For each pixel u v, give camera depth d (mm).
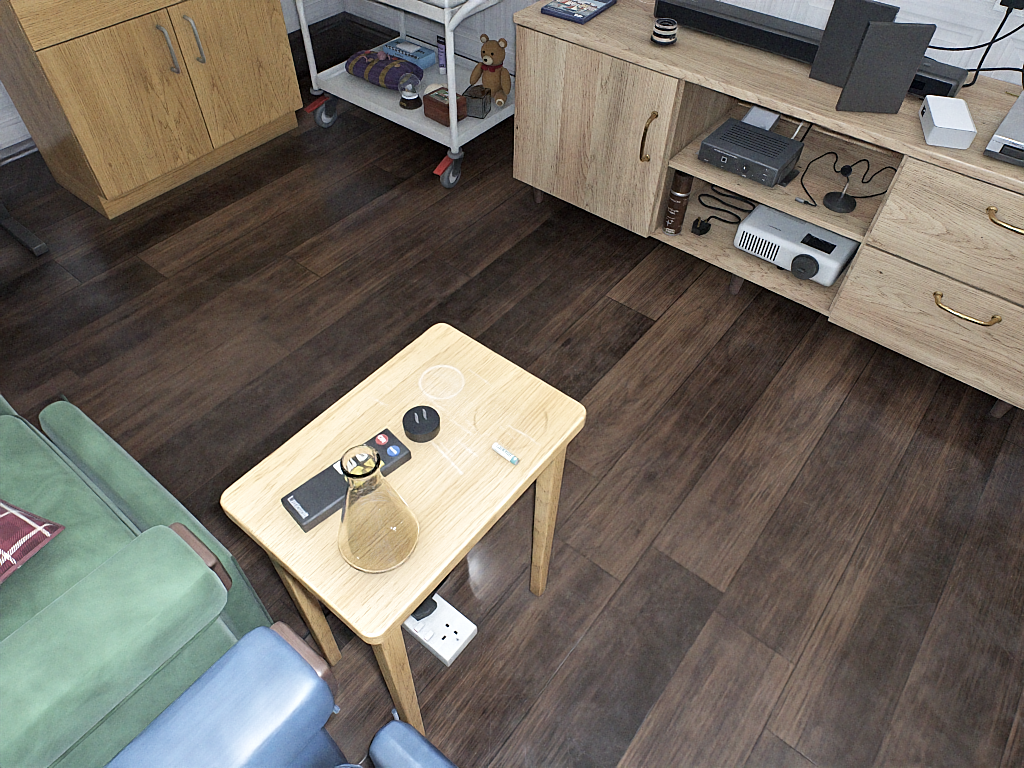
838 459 1682
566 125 2036
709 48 1784
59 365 1867
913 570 1491
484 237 2256
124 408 1770
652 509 1585
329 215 2329
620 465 1665
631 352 1916
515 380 1047
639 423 1751
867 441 1719
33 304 2026
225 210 2344
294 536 870
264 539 867
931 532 1552
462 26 2703
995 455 1694
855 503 1600
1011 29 1644
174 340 1933
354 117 2770
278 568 1037
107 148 2121
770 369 1878
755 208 2015
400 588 826
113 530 1014
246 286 2086
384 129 2709
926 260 1597
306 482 898
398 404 1014
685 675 1341
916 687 1330
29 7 1795
